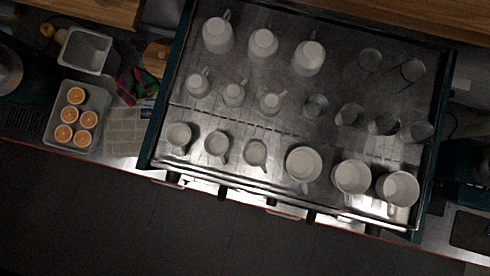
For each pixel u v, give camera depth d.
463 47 0.751
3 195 2.000
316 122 0.698
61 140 1.099
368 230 0.728
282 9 0.794
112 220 1.981
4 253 1.958
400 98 0.704
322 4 0.350
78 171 2.017
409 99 0.704
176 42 0.700
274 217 1.981
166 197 1.997
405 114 0.700
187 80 0.665
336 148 0.690
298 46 0.666
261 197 1.014
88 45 1.124
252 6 0.731
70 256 1.955
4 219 1.982
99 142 1.136
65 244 1.964
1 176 2.014
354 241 1.963
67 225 1.978
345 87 0.708
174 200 1.995
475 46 0.734
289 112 0.701
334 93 0.706
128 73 1.124
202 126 0.698
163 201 1.994
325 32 0.723
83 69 1.013
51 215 1.985
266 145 0.693
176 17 1.017
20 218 1.983
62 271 1.945
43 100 1.092
